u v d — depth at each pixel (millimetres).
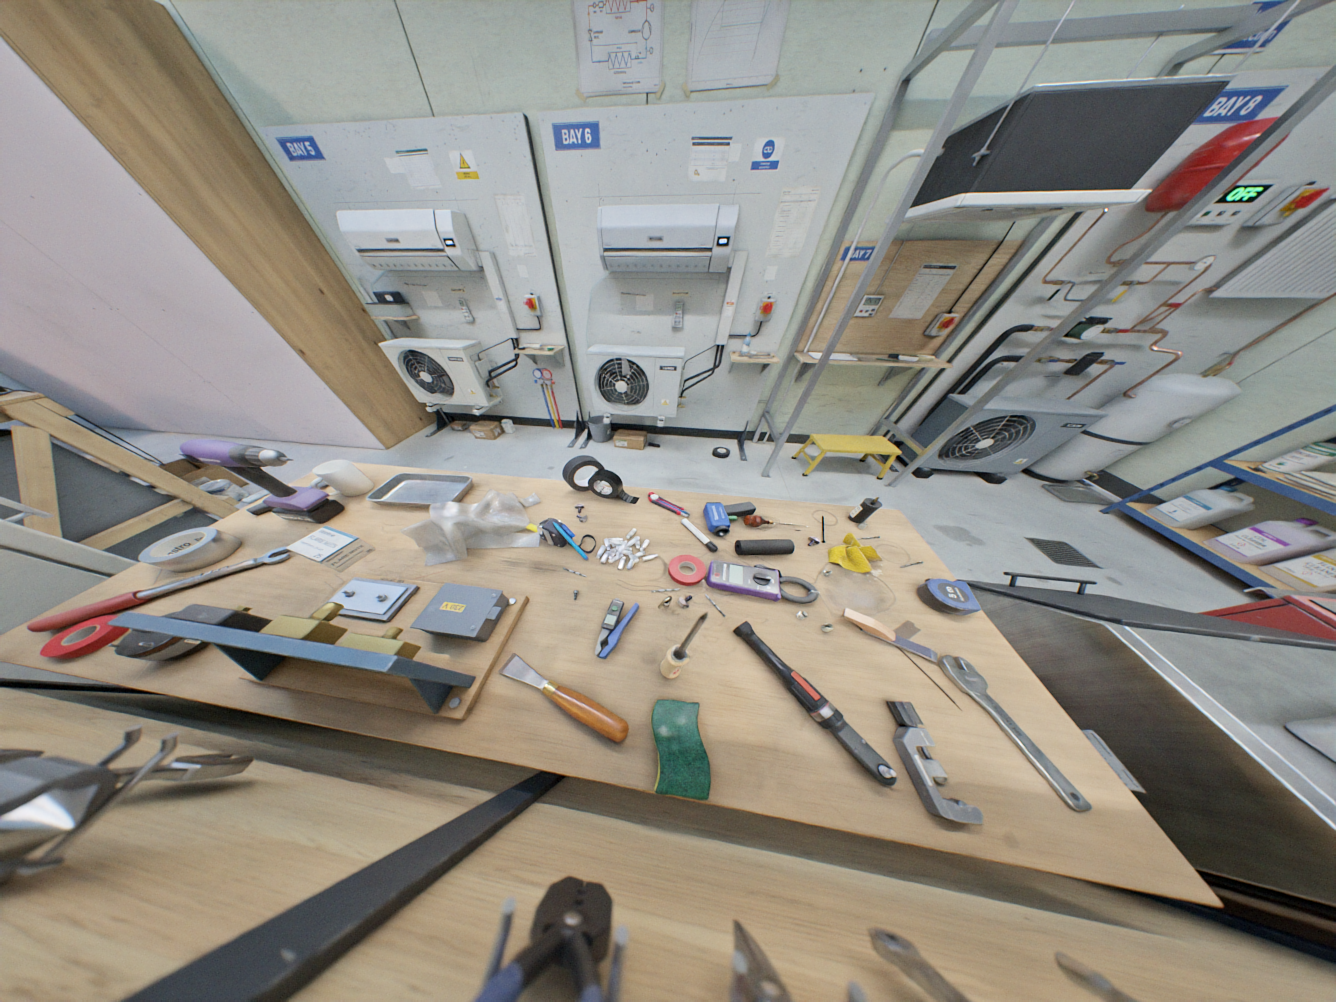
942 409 2082
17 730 316
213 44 1385
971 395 2014
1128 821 319
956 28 934
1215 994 218
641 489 794
